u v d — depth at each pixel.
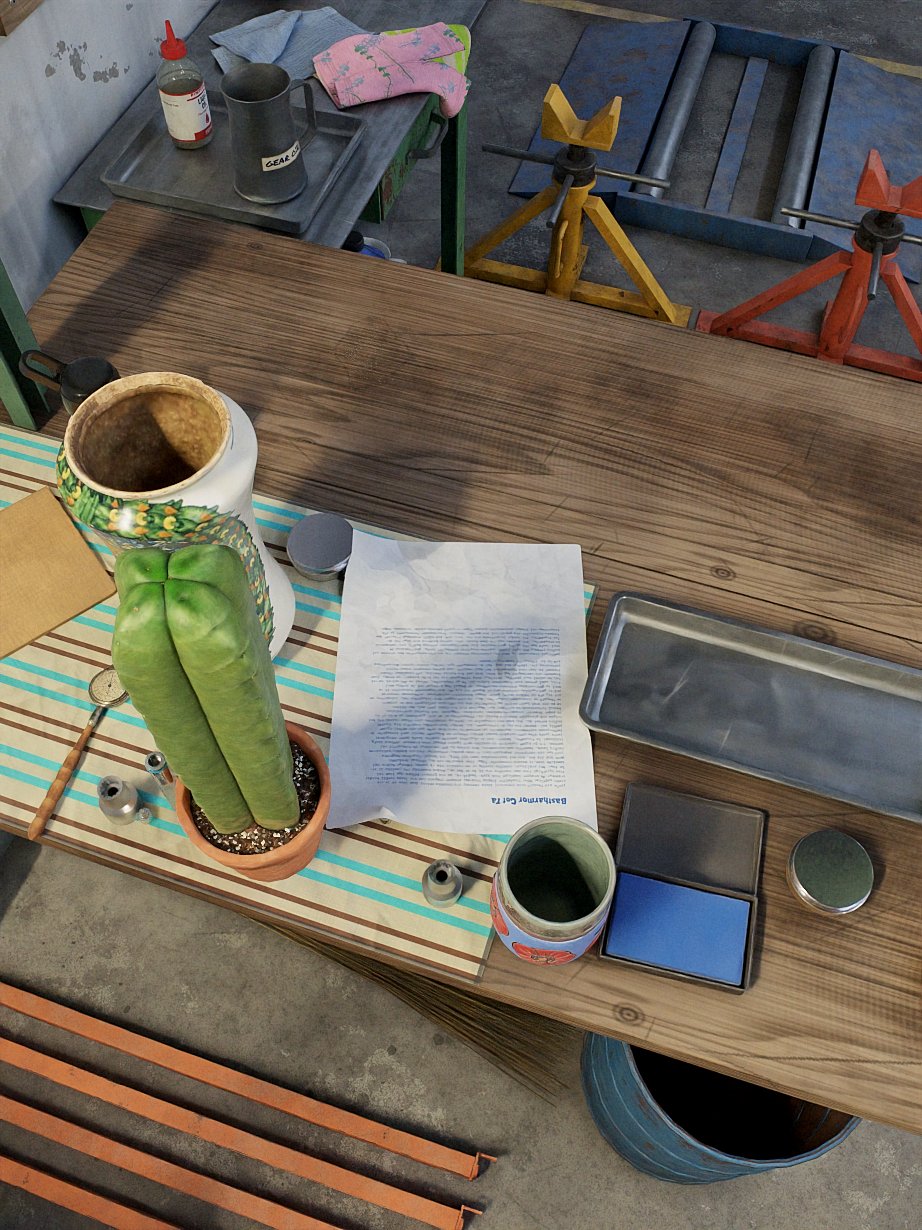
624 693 0.883
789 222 2.578
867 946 0.776
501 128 2.913
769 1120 1.587
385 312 1.126
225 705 0.552
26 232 1.410
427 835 0.818
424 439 1.032
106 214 1.211
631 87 2.928
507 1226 1.515
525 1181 1.547
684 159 2.847
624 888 0.785
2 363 0.951
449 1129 1.585
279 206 1.415
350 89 1.538
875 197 2.050
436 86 1.560
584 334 1.111
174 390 0.730
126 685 0.524
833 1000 0.755
